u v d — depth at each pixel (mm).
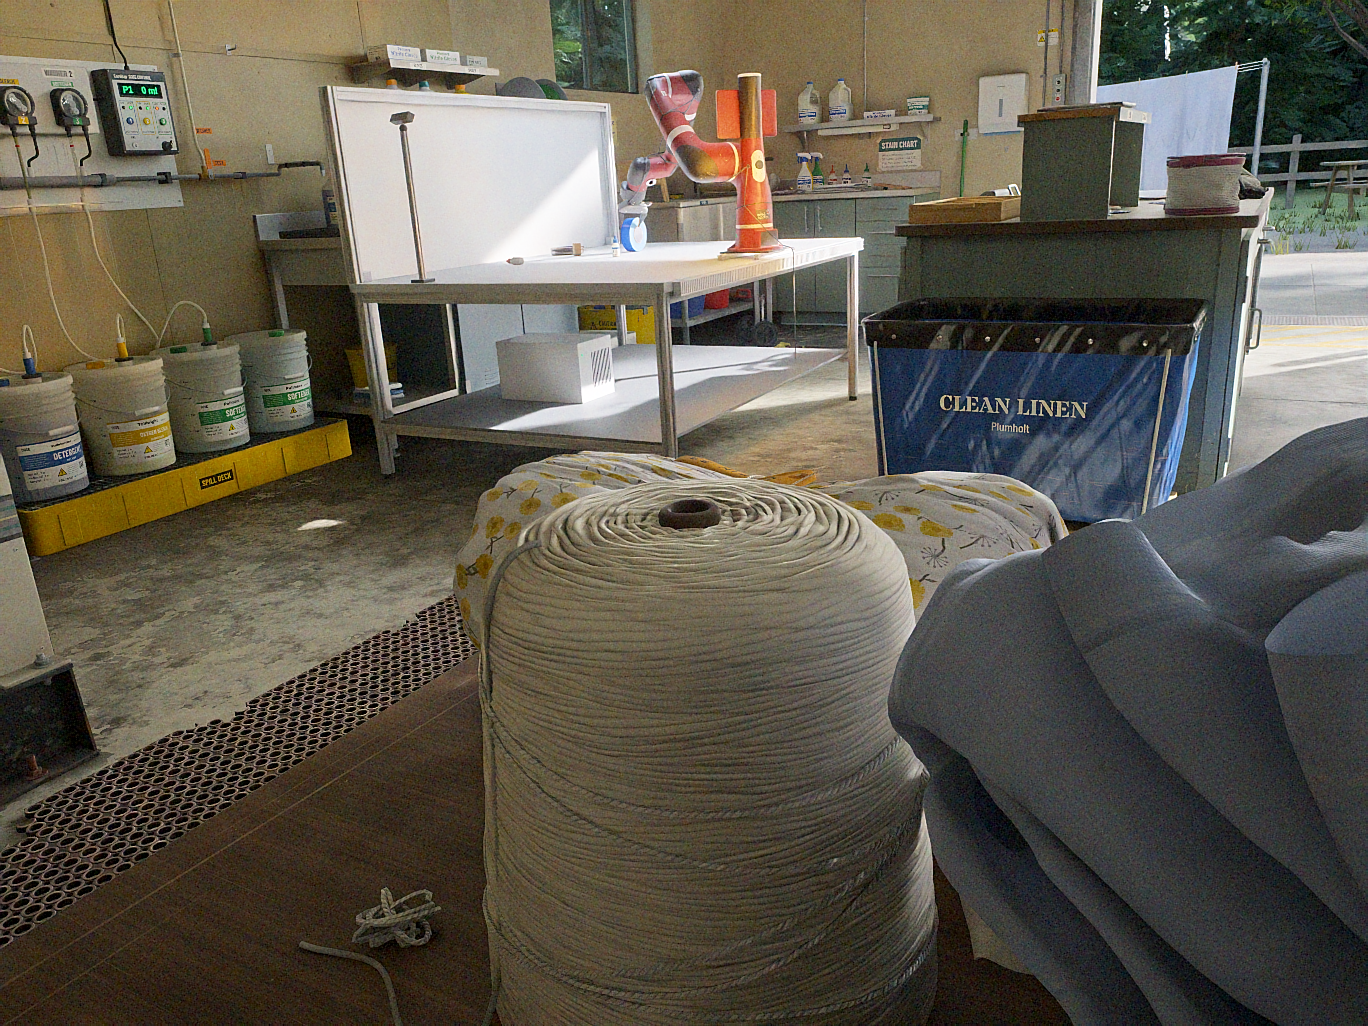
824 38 7123
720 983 293
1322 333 5791
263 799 520
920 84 6904
